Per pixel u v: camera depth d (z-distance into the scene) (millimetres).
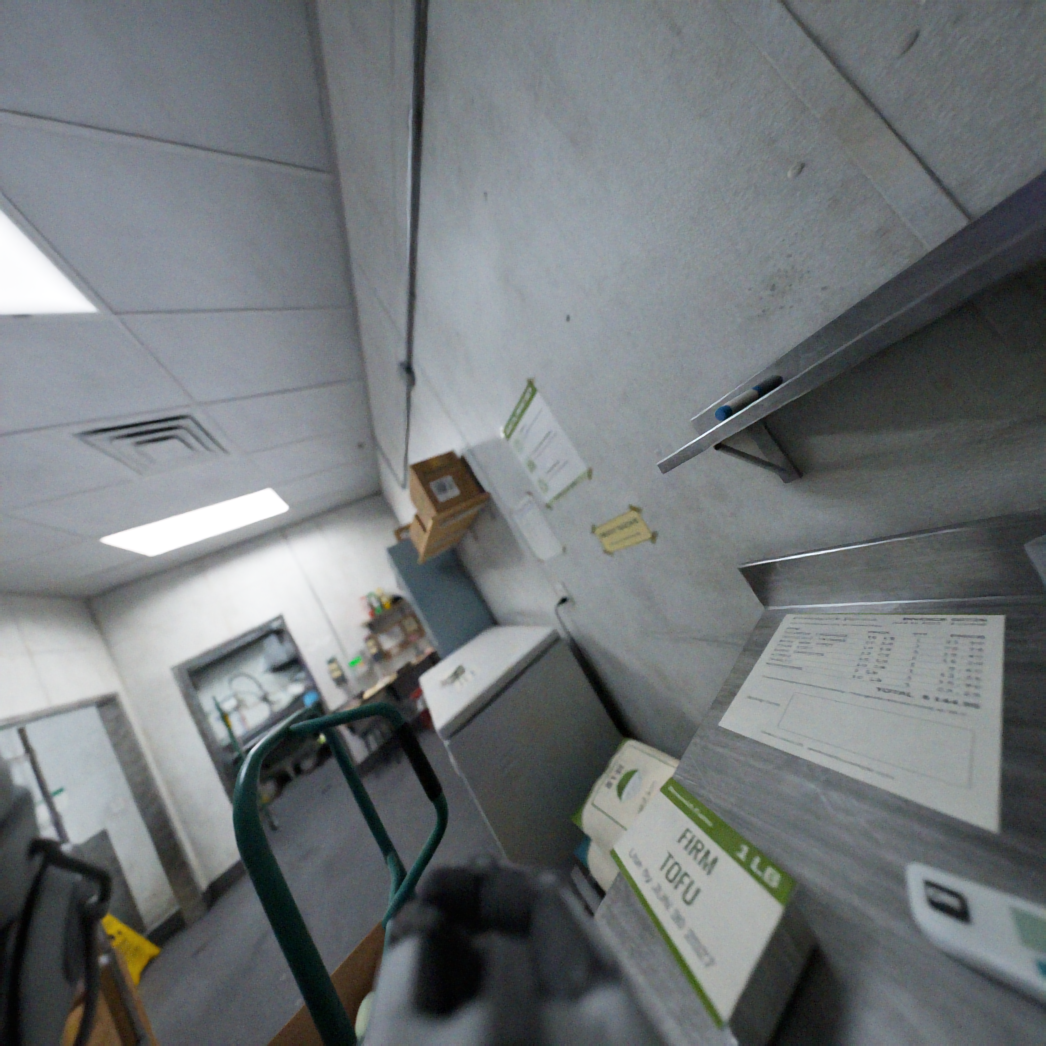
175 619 3010
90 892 219
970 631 329
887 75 292
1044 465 314
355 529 3988
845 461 430
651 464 679
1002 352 306
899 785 252
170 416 1760
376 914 1481
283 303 1574
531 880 148
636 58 422
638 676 1091
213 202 1151
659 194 466
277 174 1177
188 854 2517
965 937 170
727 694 436
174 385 1629
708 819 269
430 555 2081
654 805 307
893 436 385
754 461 440
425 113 760
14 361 1235
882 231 330
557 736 1149
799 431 455
